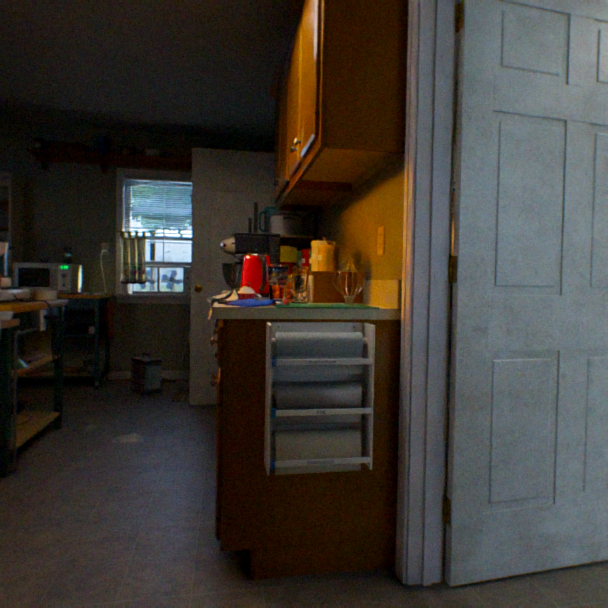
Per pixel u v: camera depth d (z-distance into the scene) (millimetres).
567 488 1647
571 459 1648
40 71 3356
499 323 1555
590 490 1676
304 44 1786
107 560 1660
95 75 3405
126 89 3645
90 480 2320
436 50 1510
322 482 1600
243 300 1681
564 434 1637
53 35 2857
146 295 4657
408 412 1546
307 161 1800
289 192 2347
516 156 1556
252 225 3779
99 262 4638
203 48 2983
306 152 1780
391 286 1675
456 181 1526
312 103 1599
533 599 1495
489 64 1517
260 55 3061
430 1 1513
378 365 1624
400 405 1588
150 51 3034
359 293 2008
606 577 1617
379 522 1640
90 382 4534
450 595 1507
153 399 3929
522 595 1514
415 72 1519
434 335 1534
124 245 4545
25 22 2718
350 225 2324
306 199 2745
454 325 1527
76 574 1578
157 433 3055
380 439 1633
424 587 1545
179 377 4781
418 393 1542
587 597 1510
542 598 1501
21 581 1536
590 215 1648
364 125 1577
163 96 3770
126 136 4651
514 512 1591
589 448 1669
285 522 1582
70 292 4188
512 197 1557
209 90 3635
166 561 1661
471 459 1541
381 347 1624
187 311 4799
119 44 2951
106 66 3259
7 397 2318
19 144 4484
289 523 1584
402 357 1576
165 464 2540
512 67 1545
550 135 1589
